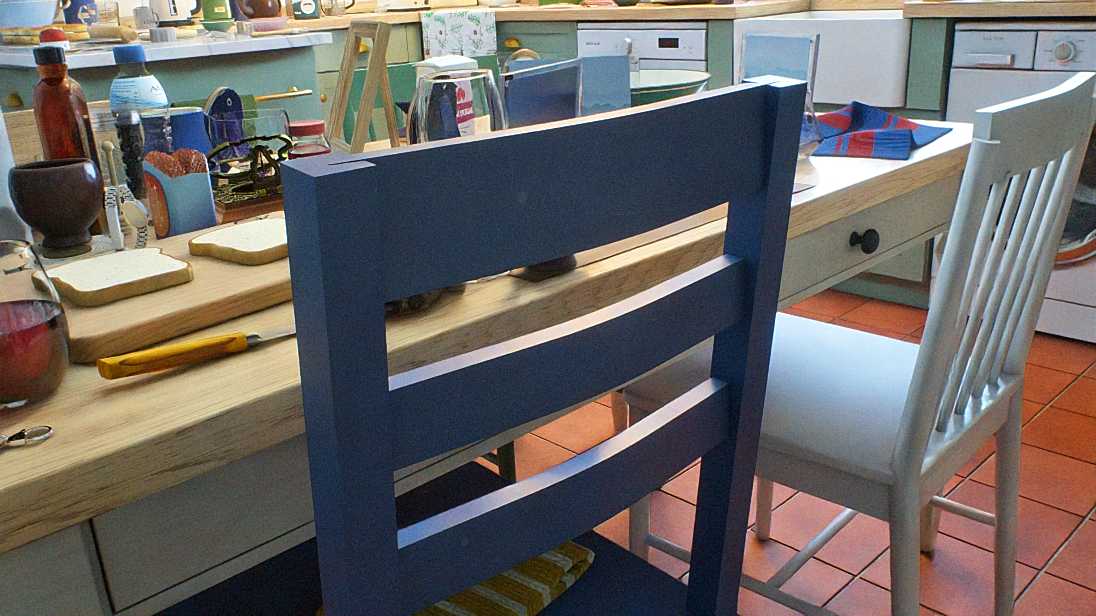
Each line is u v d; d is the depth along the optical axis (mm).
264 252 856
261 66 2632
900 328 2745
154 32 2639
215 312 769
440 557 588
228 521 678
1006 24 2470
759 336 750
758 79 684
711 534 832
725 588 854
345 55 1521
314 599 930
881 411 1253
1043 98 1001
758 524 1762
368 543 530
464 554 599
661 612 883
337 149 1482
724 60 3093
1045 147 1034
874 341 1483
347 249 456
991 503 1847
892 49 2652
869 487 1139
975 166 943
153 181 993
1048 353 2520
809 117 1264
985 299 1102
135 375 679
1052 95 1017
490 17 3817
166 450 592
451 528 587
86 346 699
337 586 543
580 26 3504
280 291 811
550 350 582
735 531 831
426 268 496
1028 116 986
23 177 947
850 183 1145
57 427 602
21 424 609
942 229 1453
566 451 2140
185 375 674
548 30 3636
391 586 554
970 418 1221
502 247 522
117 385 663
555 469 648
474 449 841
